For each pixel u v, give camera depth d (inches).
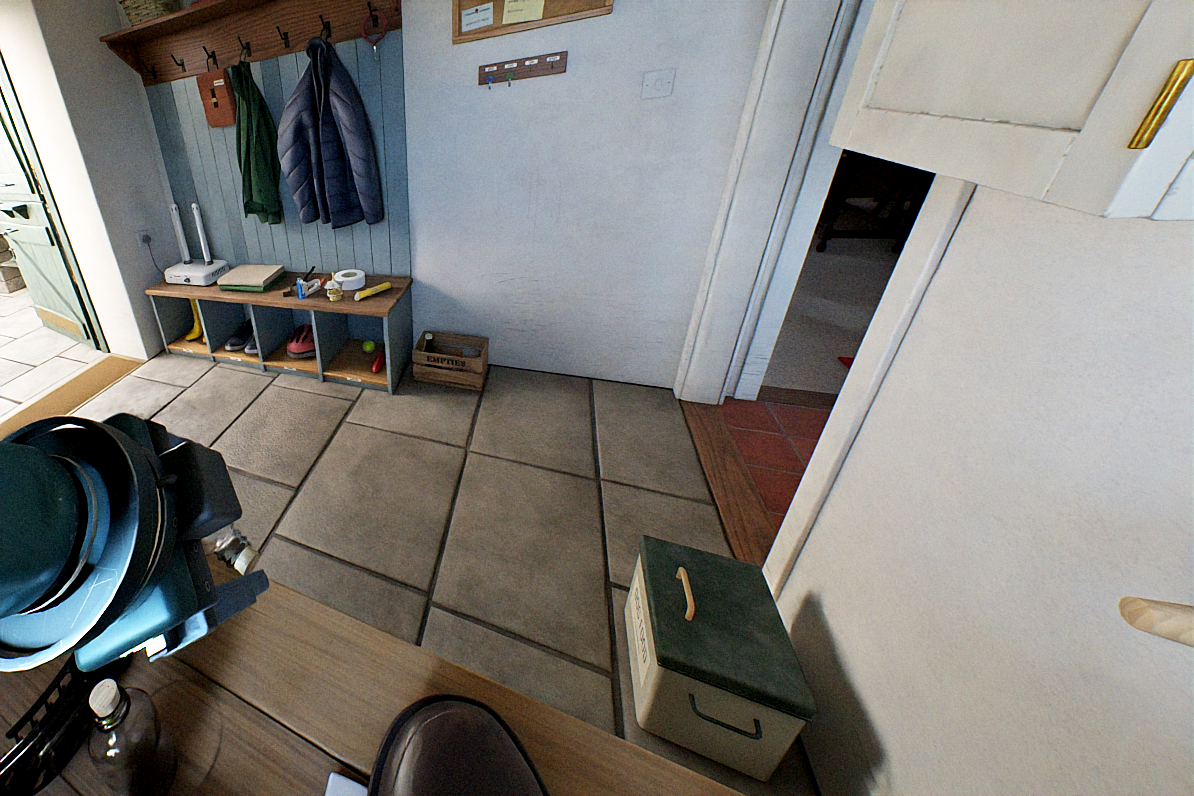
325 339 88.96
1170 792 15.58
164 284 105.15
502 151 71.22
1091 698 17.91
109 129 94.73
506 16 63.36
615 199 66.84
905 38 21.33
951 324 25.56
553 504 57.21
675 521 52.86
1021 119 15.62
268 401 86.73
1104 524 18.02
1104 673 17.60
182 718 12.73
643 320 71.93
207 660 14.02
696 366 68.39
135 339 108.44
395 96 74.78
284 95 83.92
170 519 5.98
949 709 23.58
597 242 70.34
